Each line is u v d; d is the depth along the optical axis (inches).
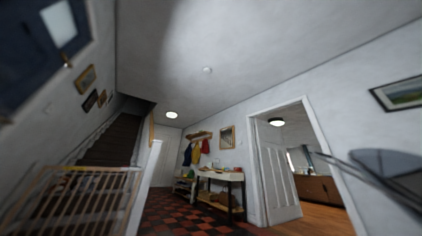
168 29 52.15
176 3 43.58
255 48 58.13
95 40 41.32
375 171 28.19
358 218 38.65
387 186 26.67
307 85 66.23
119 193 54.41
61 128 45.90
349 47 55.13
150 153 57.25
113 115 134.13
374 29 47.82
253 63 66.45
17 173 34.00
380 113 43.03
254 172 72.18
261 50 58.93
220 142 107.10
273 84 81.80
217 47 58.74
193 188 95.20
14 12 18.74
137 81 86.91
